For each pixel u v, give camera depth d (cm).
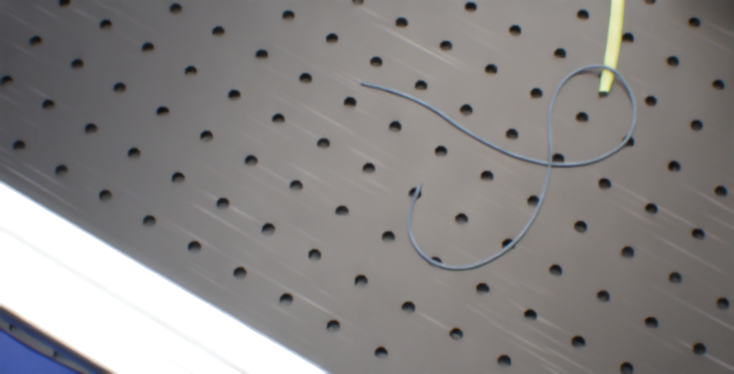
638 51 143.0
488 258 135.0
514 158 138.8
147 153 138.5
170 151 138.6
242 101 140.5
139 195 137.0
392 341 132.5
